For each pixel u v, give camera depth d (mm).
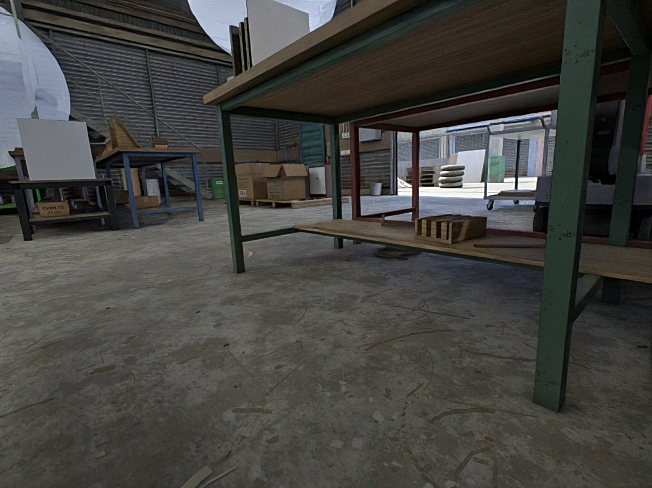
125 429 555
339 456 483
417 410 570
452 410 566
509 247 974
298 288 1231
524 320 891
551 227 512
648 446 477
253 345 819
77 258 1929
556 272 517
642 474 434
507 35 786
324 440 513
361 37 739
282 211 4234
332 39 765
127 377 706
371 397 608
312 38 797
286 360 745
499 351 744
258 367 722
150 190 7022
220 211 4627
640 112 862
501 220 2675
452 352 748
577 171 476
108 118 6796
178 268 1599
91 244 2386
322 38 771
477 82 1191
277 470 464
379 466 463
